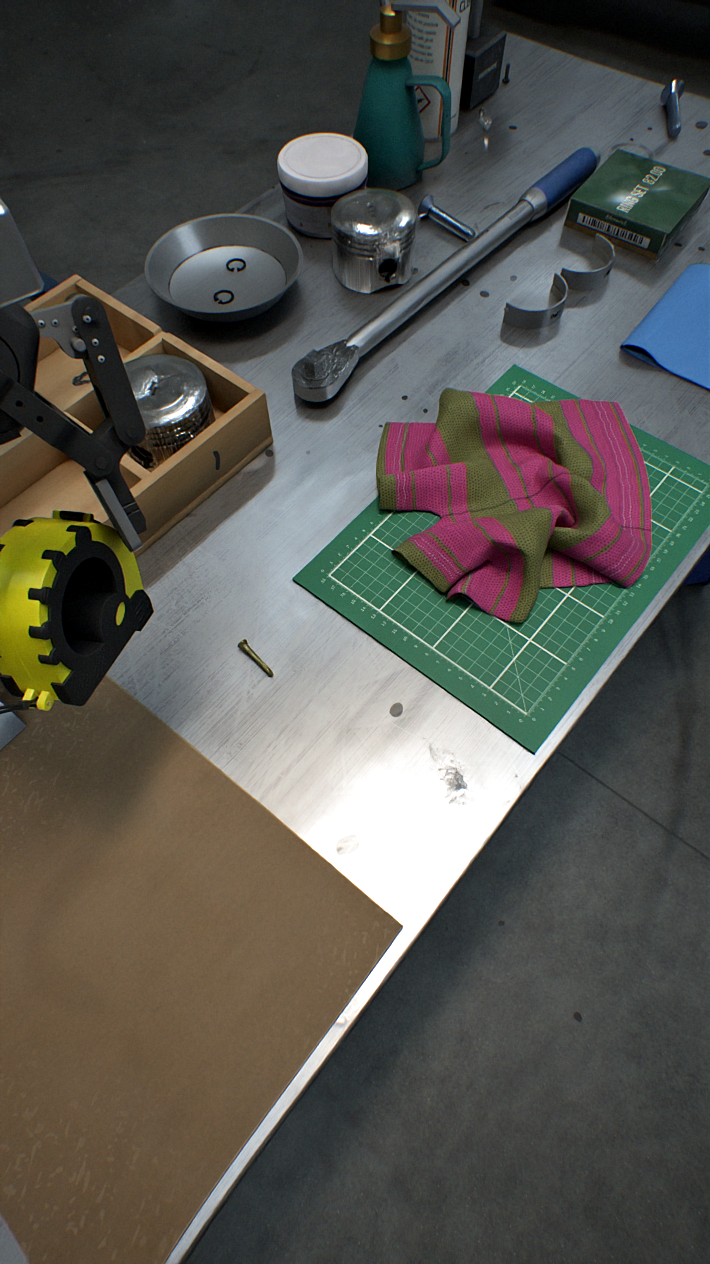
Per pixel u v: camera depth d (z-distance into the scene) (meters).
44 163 2.421
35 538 0.314
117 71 2.695
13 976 0.420
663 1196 1.073
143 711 0.498
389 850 0.453
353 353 0.639
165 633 0.532
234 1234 1.059
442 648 0.518
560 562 0.549
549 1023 1.178
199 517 0.583
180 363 0.576
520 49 0.935
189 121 2.534
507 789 0.470
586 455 0.579
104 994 0.414
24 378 0.285
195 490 0.574
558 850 1.310
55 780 0.476
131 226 2.246
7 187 2.357
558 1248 1.048
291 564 0.559
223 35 2.812
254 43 2.783
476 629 0.525
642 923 1.248
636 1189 1.076
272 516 0.583
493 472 0.586
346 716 0.497
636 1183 1.079
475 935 1.244
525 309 0.666
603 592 0.538
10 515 0.576
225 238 0.729
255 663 0.518
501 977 1.212
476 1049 1.162
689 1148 1.098
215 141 2.471
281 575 0.555
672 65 2.616
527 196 0.740
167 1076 0.394
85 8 2.887
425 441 0.612
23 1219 0.369
